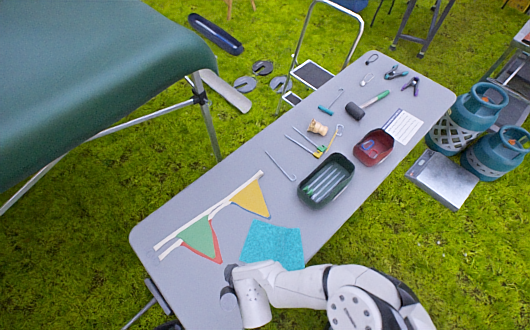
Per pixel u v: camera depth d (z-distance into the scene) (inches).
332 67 105.80
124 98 35.52
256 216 44.12
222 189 46.85
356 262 67.30
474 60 107.18
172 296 37.95
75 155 85.46
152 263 40.27
